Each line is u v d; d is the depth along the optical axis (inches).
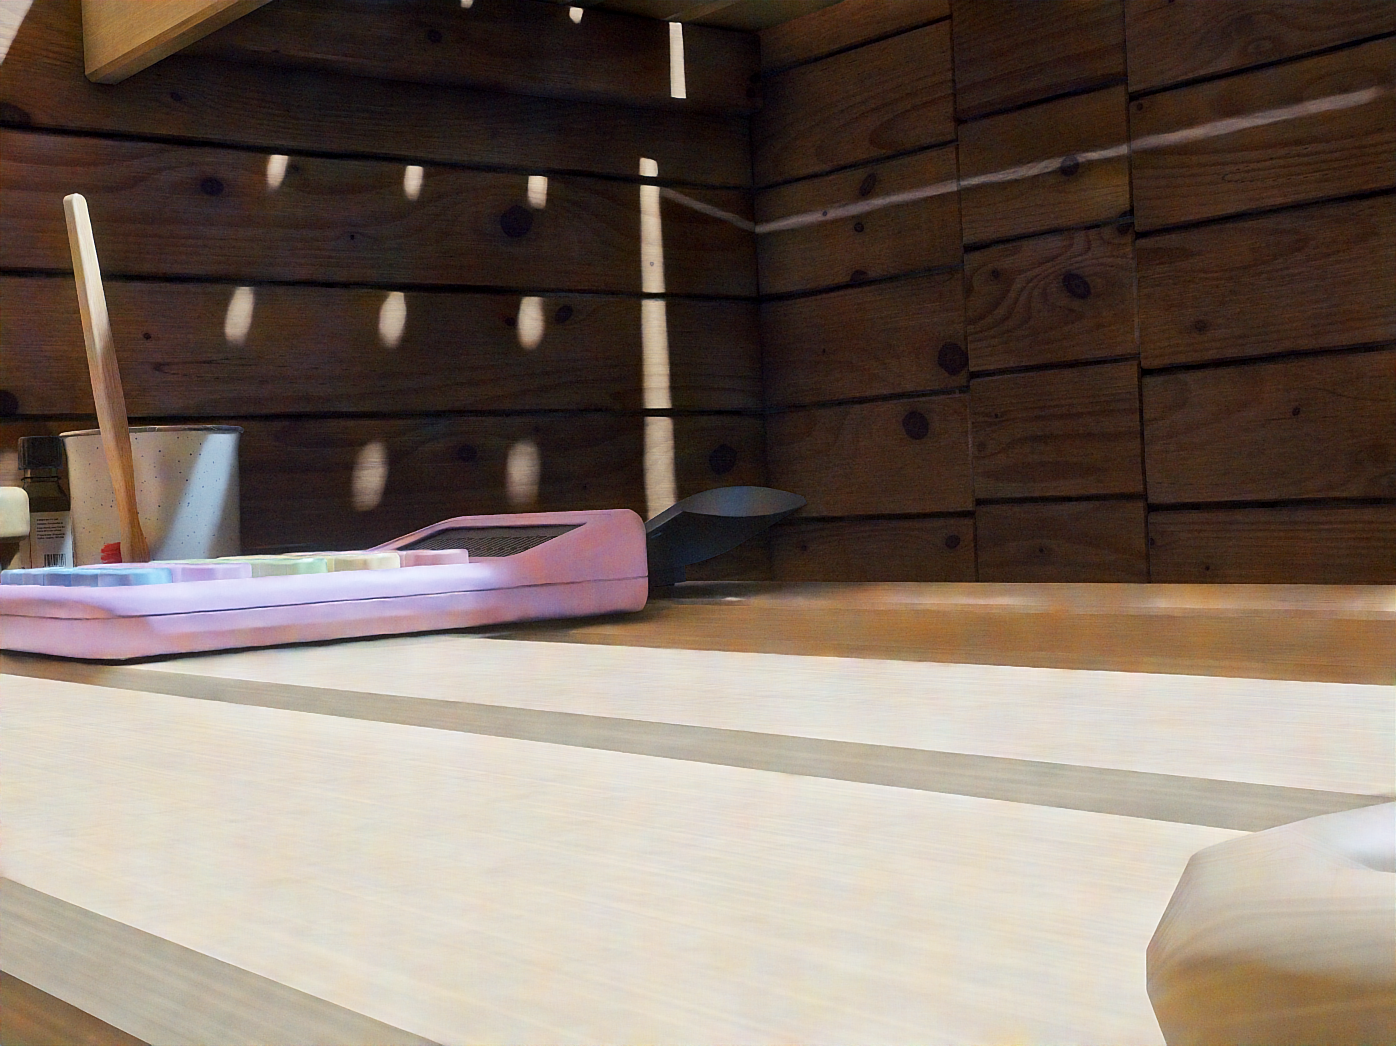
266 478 51.82
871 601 20.65
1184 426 49.89
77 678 16.80
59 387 48.30
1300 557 47.31
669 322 60.67
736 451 62.30
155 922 5.71
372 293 53.99
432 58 53.48
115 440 31.22
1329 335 46.39
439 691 12.66
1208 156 48.92
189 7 43.49
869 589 23.22
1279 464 47.67
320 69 52.70
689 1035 4.23
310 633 17.32
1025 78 53.64
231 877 6.38
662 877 6.02
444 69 53.72
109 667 16.48
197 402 50.62
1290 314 47.22
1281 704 9.73
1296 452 47.27
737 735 9.72
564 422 58.04
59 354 48.32
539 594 18.75
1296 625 14.67
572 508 58.16
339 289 53.37
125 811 7.98
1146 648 13.31
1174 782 7.56
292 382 52.37
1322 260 46.45
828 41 59.96
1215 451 49.16
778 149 62.06
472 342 56.04
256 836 7.18
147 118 49.92
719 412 62.74
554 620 19.63
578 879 6.06
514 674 13.69
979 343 55.48
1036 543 54.10
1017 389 54.40
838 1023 4.27
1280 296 47.43
